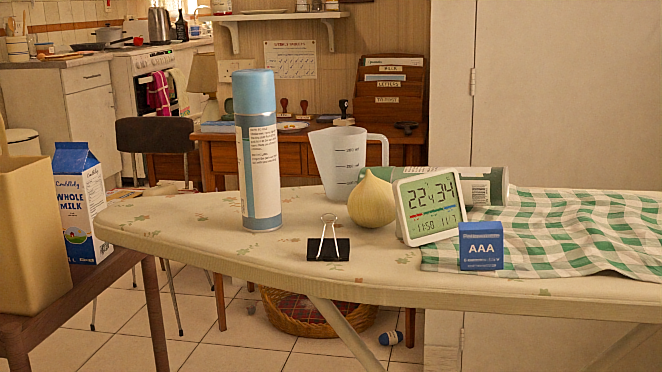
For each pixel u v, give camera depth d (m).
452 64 1.645
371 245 0.753
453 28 1.616
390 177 0.869
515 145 1.675
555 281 0.641
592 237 0.731
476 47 1.619
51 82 3.467
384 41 2.212
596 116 1.605
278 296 2.544
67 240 1.122
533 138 1.658
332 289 0.680
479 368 1.908
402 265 0.694
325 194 0.959
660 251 0.702
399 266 0.691
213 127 2.039
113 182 4.095
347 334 0.844
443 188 0.744
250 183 0.787
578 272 0.654
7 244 0.909
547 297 0.623
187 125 2.388
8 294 0.939
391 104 2.098
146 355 2.133
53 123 3.547
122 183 4.267
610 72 1.564
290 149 1.994
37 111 3.546
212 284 2.599
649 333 0.843
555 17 1.553
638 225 0.766
